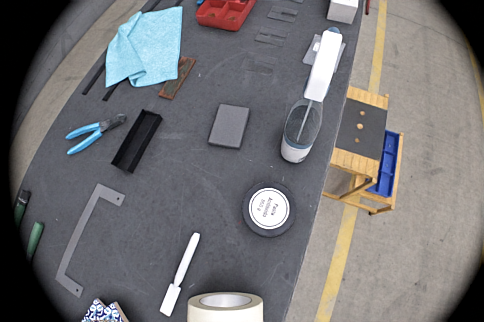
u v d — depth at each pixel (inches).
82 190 17.10
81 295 14.24
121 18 75.63
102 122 18.69
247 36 22.44
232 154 17.82
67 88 64.56
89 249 15.44
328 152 17.65
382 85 60.79
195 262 15.08
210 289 14.44
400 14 72.60
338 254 45.85
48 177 17.59
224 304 13.45
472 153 52.80
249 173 17.22
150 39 22.70
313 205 16.23
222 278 14.68
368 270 44.45
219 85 20.26
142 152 17.87
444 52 65.95
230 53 21.63
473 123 56.05
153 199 16.71
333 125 18.49
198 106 19.52
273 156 17.66
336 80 20.13
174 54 21.82
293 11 23.60
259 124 18.71
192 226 15.94
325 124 18.54
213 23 22.43
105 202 16.71
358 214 48.63
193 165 17.59
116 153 17.22
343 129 34.93
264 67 20.81
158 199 16.70
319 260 45.60
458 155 52.74
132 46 21.98
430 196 49.35
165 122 19.06
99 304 13.35
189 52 21.90
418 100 58.87
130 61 21.23
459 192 49.32
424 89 60.23
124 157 17.93
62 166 17.92
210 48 21.98
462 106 58.11
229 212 16.22
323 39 9.72
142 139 18.46
